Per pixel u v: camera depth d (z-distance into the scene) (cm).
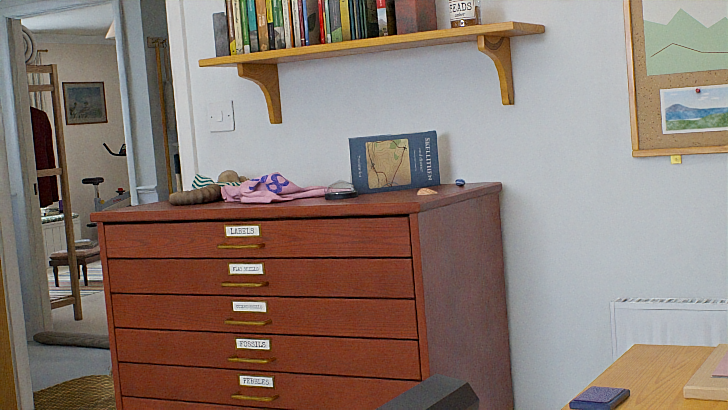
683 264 235.9
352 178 243.8
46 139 693.5
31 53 676.6
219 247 236.4
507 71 248.1
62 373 543.6
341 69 273.9
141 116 578.2
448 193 228.9
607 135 241.2
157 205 265.5
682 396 154.4
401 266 217.9
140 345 256.1
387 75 267.5
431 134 253.4
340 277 225.6
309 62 278.4
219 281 241.8
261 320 237.2
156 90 580.1
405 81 265.1
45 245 1004.0
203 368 247.3
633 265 241.6
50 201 692.9
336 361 228.5
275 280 234.0
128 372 259.0
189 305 247.0
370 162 245.9
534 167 250.8
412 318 218.0
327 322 228.5
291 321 233.1
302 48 254.4
